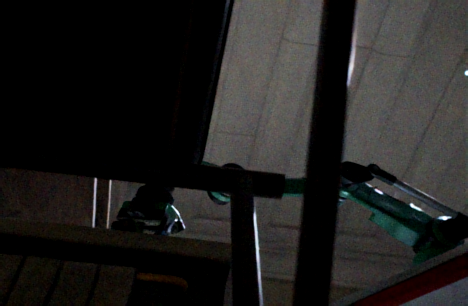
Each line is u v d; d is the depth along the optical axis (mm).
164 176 891
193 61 799
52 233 1204
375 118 3625
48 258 1119
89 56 800
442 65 3407
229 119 3711
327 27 584
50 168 887
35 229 1204
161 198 1371
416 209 1553
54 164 884
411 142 3766
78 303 1079
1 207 1851
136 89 831
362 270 4435
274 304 4287
